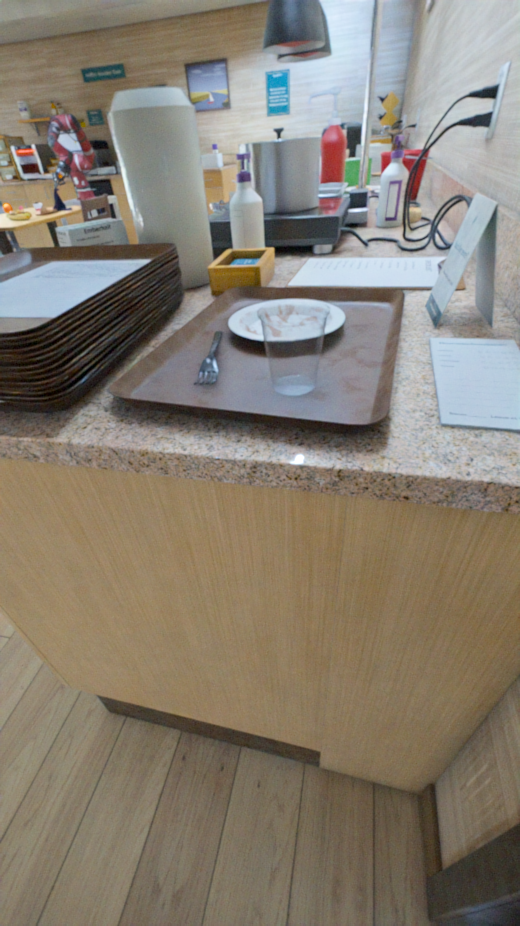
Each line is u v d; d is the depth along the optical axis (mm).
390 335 545
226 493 413
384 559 420
